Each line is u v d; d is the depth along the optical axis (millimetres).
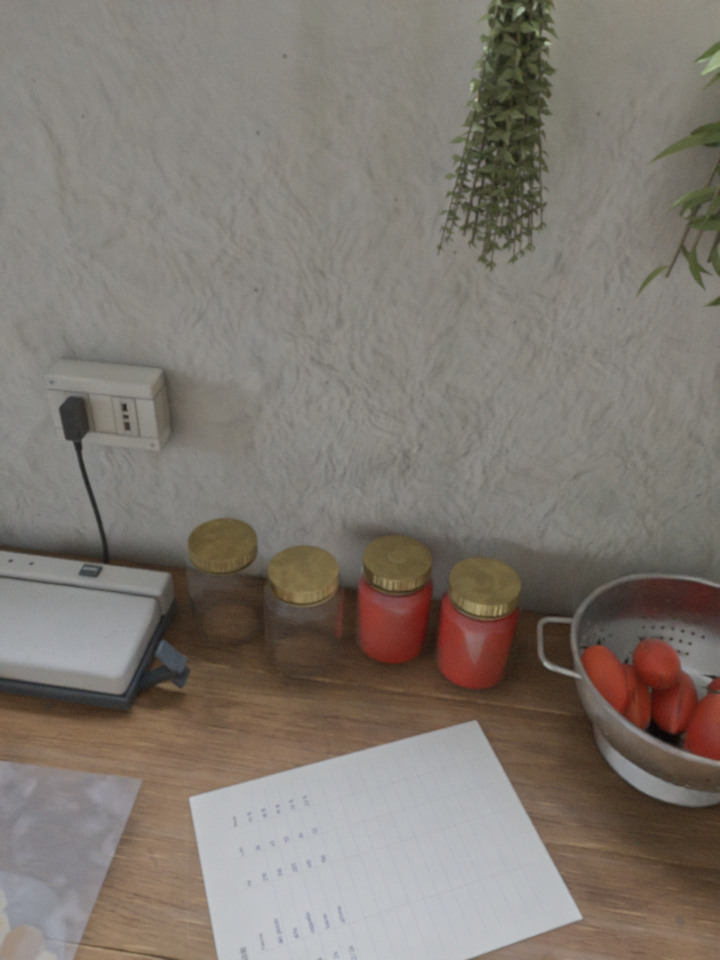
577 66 666
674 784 743
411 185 737
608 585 858
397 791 798
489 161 643
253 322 838
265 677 907
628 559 944
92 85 728
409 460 908
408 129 711
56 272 839
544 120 692
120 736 840
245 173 752
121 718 858
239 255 799
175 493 984
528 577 980
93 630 874
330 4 666
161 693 885
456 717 872
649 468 872
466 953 682
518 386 837
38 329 881
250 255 797
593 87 673
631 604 887
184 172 760
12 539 1069
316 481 943
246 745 836
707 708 784
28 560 952
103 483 992
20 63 727
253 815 774
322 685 900
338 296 808
